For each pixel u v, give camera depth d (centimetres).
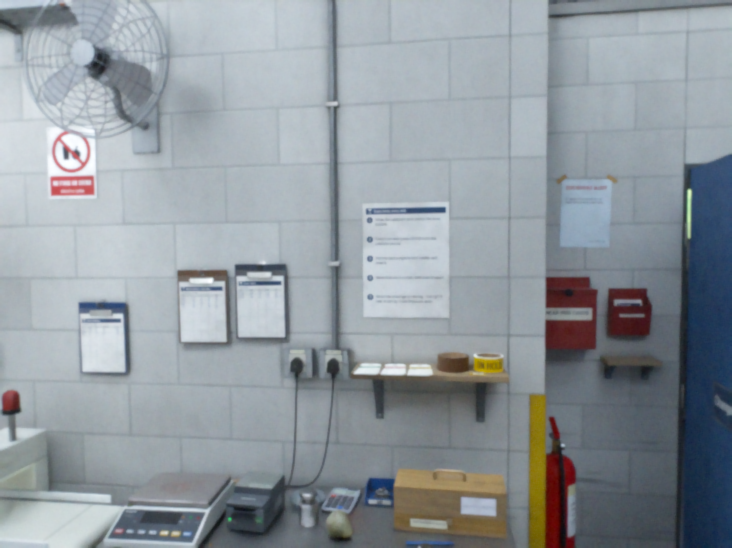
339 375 185.3
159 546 148.6
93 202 199.2
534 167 176.9
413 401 186.7
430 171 181.6
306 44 185.1
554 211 234.2
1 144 203.1
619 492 236.9
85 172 198.6
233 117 190.1
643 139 227.6
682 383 230.8
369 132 183.7
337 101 184.7
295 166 188.0
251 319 191.2
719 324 196.3
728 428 188.4
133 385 201.0
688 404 226.2
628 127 228.2
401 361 186.5
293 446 193.6
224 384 196.0
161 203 195.6
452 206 181.3
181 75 191.9
